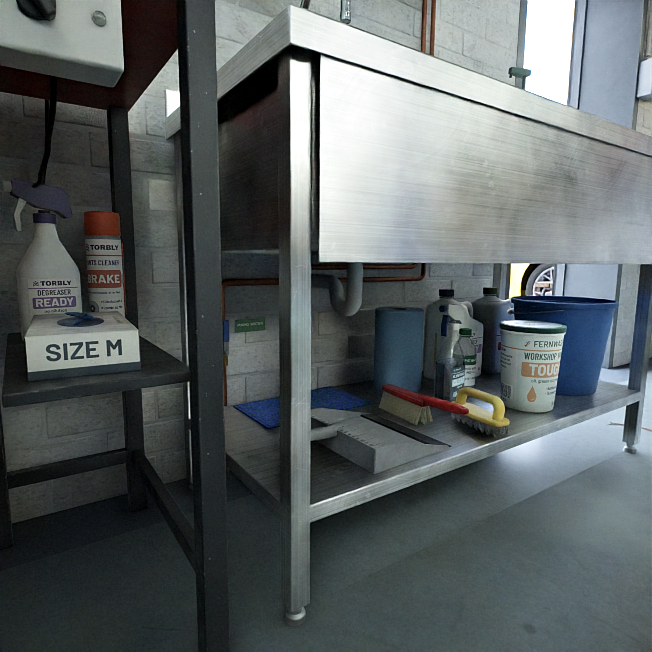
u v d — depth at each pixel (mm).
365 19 1358
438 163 754
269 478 797
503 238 875
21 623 728
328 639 702
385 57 661
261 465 848
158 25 605
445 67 729
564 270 2655
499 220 862
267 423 1053
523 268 4386
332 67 620
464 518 1036
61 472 959
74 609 757
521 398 1160
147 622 732
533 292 4340
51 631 712
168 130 1028
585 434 1548
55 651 676
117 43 462
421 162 733
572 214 1002
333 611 758
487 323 1539
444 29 1535
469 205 810
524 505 1093
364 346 1505
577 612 761
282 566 728
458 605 774
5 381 537
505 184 859
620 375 2363
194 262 555
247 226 826
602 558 900
